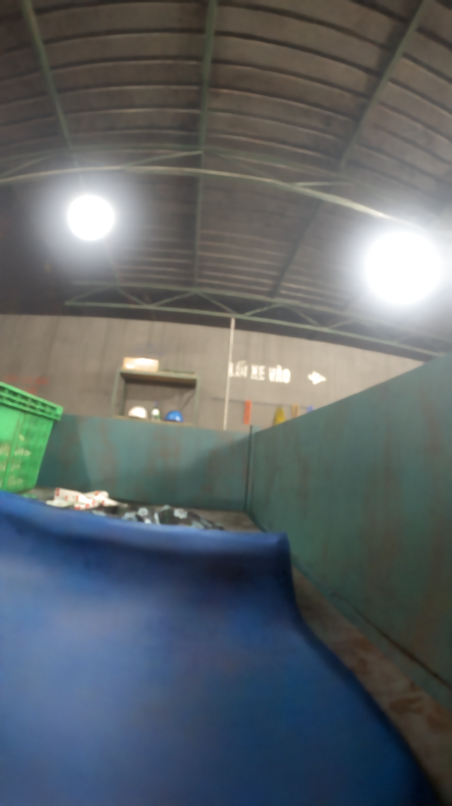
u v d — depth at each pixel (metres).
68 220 2.395
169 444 1.057
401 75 0.853
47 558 0.254
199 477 1.043
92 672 0.132
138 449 1.038
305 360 3.686
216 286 3.664
